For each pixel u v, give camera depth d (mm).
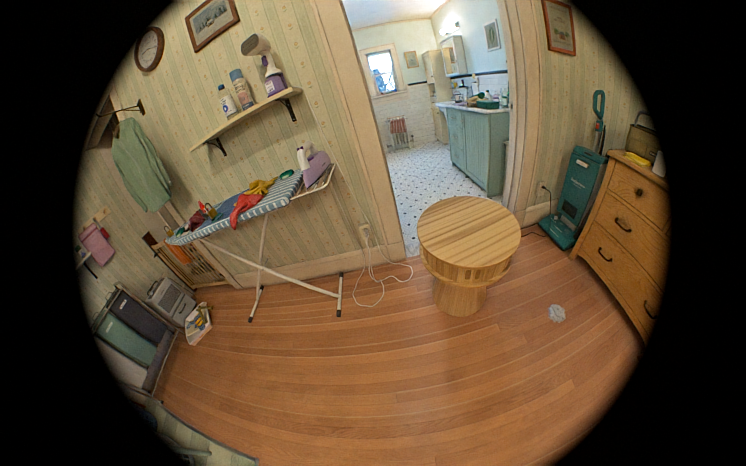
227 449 465
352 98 752
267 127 806
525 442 338
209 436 507
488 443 406
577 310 666
